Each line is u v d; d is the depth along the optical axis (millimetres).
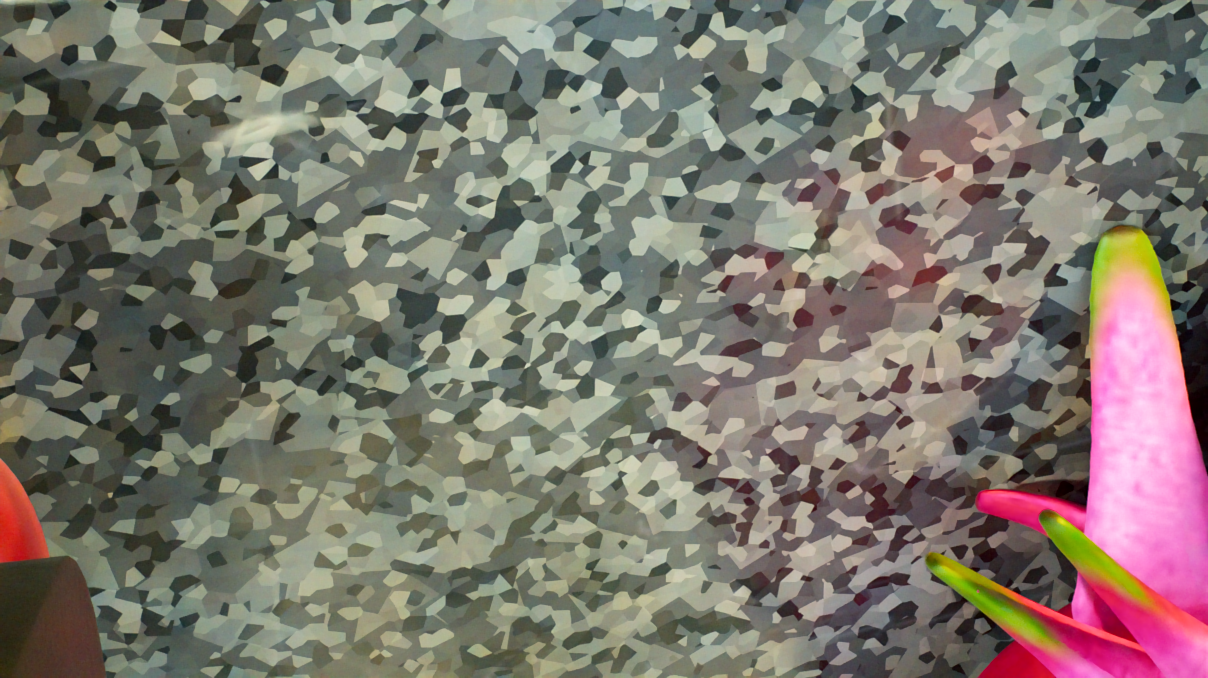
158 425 410
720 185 410
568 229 408
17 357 397
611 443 434
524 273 410
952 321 436
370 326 409
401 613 444
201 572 429
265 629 439
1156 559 439
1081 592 444
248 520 425
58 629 143
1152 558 440
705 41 394
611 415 430
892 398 443
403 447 424
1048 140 420
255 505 424
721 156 407
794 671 474
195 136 383
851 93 406
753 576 458
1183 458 438
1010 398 449
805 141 409
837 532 457
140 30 371
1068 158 423
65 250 389
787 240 419
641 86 396
